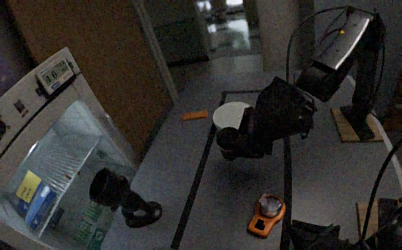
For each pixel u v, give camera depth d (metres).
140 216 0.508
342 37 0.276
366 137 0.470
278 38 1.281
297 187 0.469
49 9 0.615
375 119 0.532
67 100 0.478
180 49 3.086
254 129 0.363
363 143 0.484
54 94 0.432
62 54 0.439
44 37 0.628
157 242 0.453
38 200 0.451
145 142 1.520
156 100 1.720
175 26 2.784
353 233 0.311
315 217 0.388
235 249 0.394
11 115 0.301
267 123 0.353
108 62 1.110
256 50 3.019
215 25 5.399
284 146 0.590
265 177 0.527
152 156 0.721
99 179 0.433
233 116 0.658
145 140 1.522
